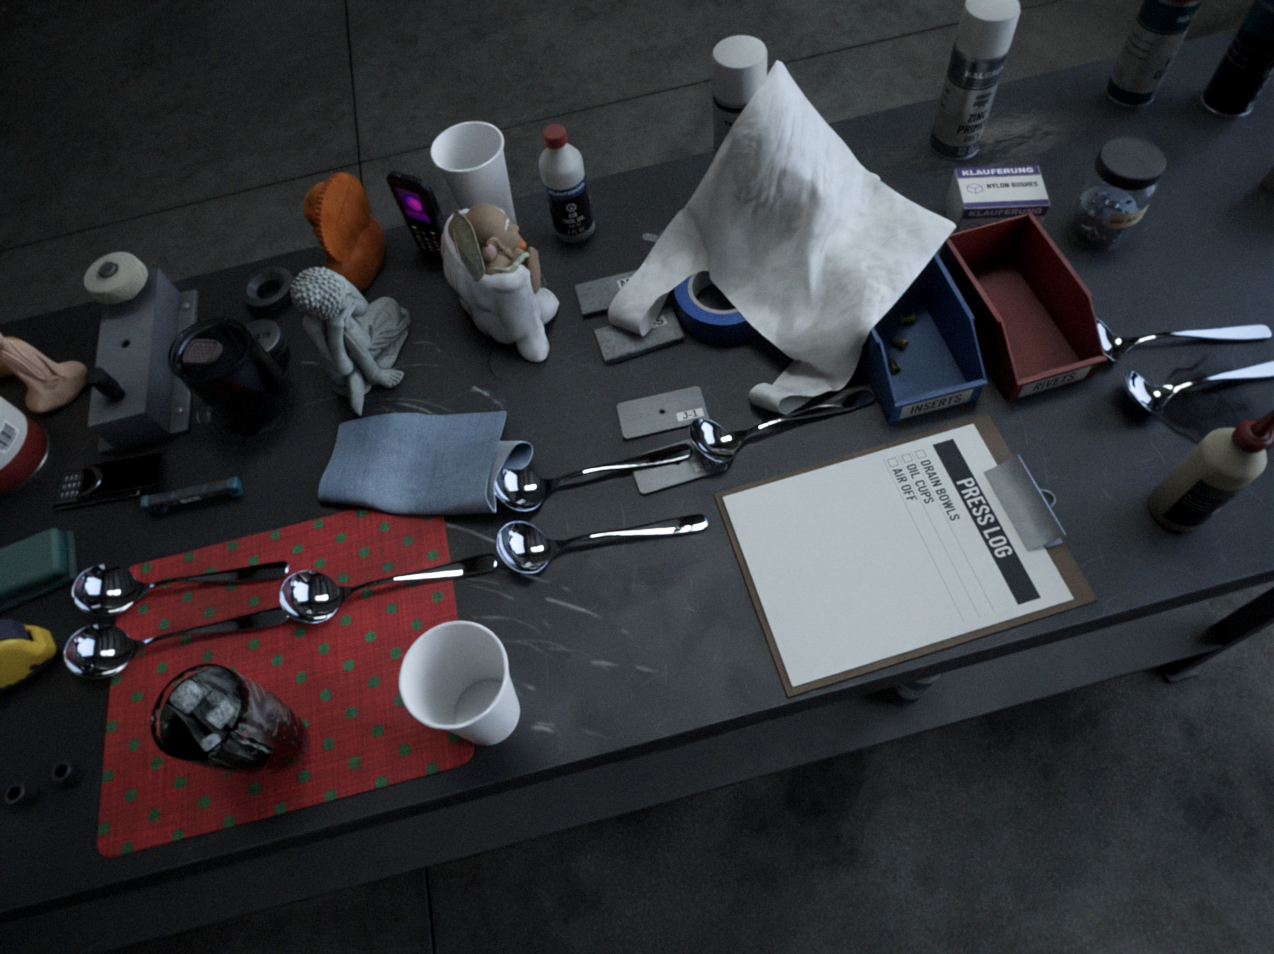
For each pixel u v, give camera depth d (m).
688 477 0.886
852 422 0.908
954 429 0.887
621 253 1.062
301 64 2.856
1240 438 0.697
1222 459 0.715
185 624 0.856
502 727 0.732
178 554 0.897
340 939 1.505
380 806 0.752
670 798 1.390
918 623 0.787
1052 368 0.915
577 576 0.846
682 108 2.561
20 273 2.461
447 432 0.938
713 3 2.819
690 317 0.958
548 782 1.419
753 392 0.909
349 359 0.916
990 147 1.099
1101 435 0.873
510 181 2.465
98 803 0.774
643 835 1.549
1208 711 1.567
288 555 0.885
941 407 0.901
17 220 2.584
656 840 1.543
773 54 2.654
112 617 0.869
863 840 1.512
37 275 2.450
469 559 0.860
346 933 1.509
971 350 0.885
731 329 0.951
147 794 0.772
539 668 0.802
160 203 2.560
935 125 1.078
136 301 1.018
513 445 0.881
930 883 1.468
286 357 1.025
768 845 1.522
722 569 0.836
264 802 0.760
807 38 2.680
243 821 0.753
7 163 2.734
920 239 0.921
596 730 0.769
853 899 1.466
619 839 1.549
